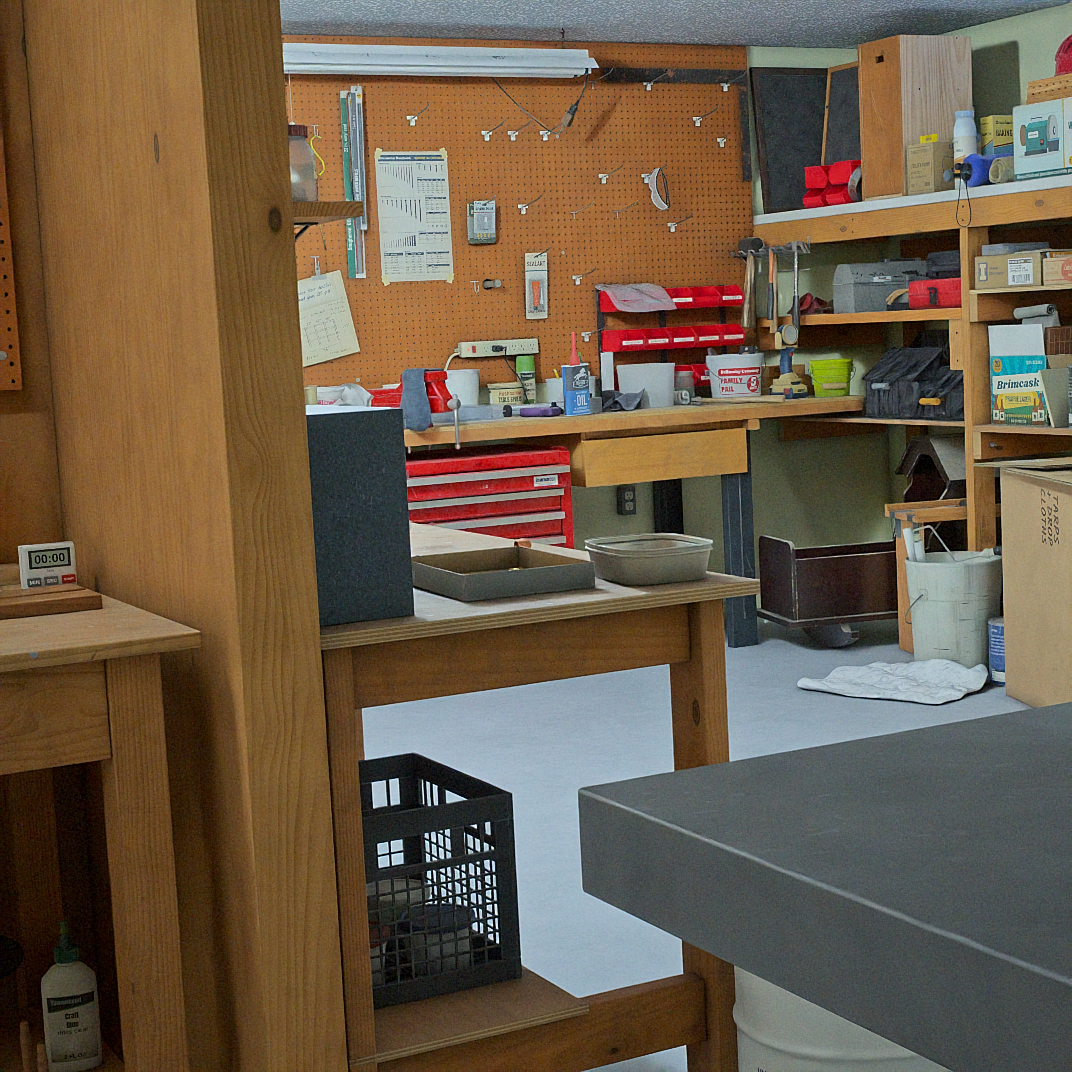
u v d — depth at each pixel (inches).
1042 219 232.84
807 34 276.22
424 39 260.51
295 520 89.01
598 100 273.36
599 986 133.94
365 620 94.83
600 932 145.77
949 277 254.23
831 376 270.55
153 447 97.33
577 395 254.30
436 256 263.62
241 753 89.44
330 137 255.39
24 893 111.77
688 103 280.17
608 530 280.41
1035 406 240.33
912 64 255.09
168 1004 91.29
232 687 89.69
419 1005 101.99
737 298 279.73
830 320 272.14
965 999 11.38
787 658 257.22
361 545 94.44
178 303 91.39
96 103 100.55
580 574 102.24
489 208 264.25
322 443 93.11
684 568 102.82
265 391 87.89
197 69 85.69
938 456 261.61
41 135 111.33
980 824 13.80
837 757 16.09
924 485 273.16
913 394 260.24
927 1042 11.75
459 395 260.95
